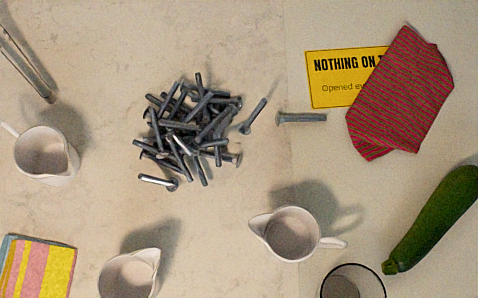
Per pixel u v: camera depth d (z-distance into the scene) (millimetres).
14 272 706
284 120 769
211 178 757
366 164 764
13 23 831
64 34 825
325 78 804
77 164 738
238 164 745
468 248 728
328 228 737
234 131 778
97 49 818
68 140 774
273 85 800
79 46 819
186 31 827
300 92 797
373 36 826
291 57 815
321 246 694
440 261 723
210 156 756
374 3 843
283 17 835
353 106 782
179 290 711
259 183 755
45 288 700
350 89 798
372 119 775
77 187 753
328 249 728
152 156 752
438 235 698
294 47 820
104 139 774
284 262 663
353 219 740
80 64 810
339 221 740
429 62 801
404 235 734
